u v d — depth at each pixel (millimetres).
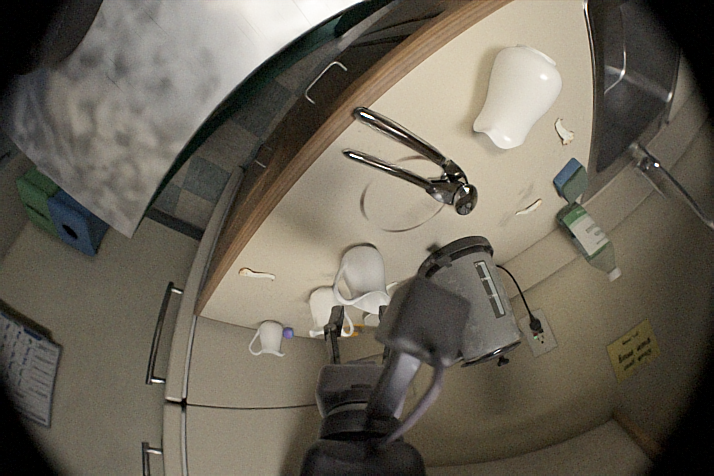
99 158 137
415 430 472
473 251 352
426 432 447
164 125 149
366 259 297
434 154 198
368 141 200
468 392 435
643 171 180
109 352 522
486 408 378
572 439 173
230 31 105
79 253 566
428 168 235
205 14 85
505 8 88
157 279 953
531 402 305
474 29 111
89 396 310
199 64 119
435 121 188
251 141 978
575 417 203
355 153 198
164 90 123
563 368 288
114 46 63
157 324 425
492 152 223
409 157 220
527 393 325
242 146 987
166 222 1166
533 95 108
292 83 793
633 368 142
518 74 104
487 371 429
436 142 208
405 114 181
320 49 690
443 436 409
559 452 164
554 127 189
